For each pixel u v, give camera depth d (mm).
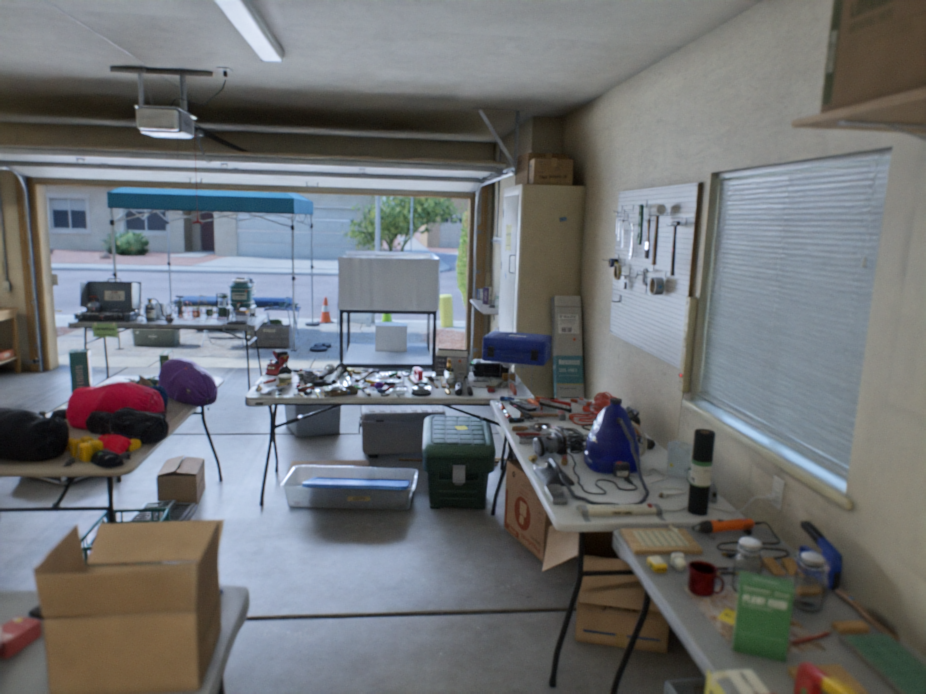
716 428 3167
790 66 2609
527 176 5614
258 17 3153
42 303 7916
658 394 3851
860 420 2202
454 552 3940
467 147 8085
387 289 7702
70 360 3811
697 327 3379
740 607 1827
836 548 2313
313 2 3002
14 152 5549
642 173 4130
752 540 2141
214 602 1788
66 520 4198
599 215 4970
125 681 1606
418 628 3198
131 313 7089
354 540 4050
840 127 1874
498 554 3932
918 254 1968
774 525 2685
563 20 3157
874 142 2151
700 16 3036
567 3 2912
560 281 5419
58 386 7358
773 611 1799
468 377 5004
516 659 2992
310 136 7885
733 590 2164
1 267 7795
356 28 3394
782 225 2729
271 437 4666
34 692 1616
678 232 3546
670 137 3722
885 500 2088
